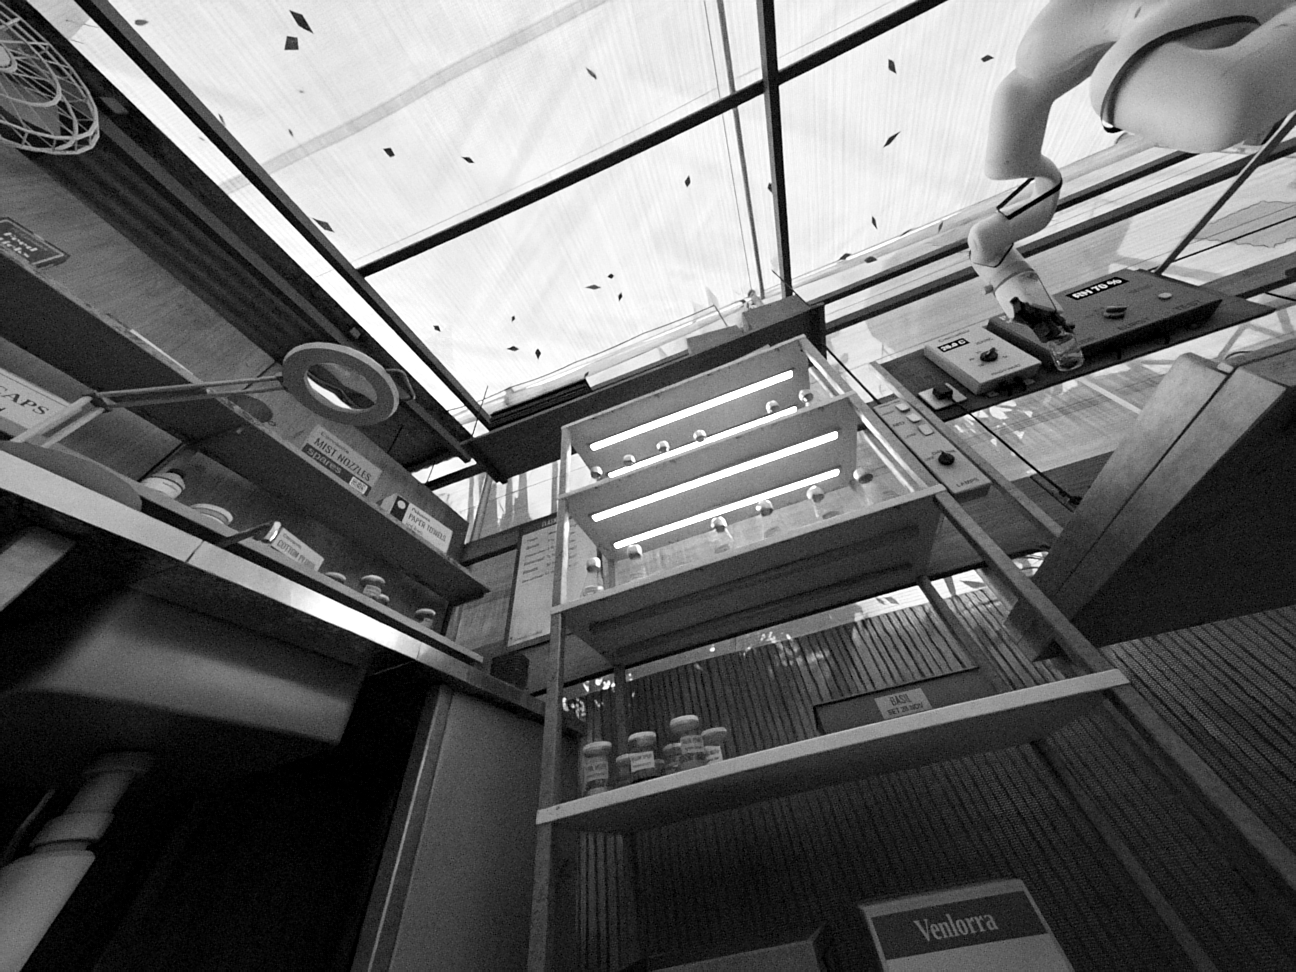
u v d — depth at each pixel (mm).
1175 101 486
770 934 837
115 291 1136
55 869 505
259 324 1958
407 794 733
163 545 508
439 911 707
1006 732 822
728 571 1063
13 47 913
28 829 768
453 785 805
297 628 651
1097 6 571
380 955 611
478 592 1792
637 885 999
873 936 626
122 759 576
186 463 1140
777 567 1083
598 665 1437
